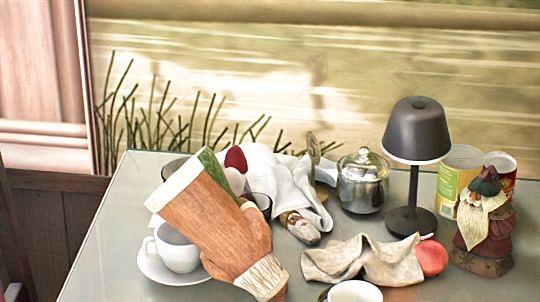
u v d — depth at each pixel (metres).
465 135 2.310
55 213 2.548
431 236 2.082
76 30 2.317
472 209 1.937
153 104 2.377
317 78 2.294
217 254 1.891
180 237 2.017
